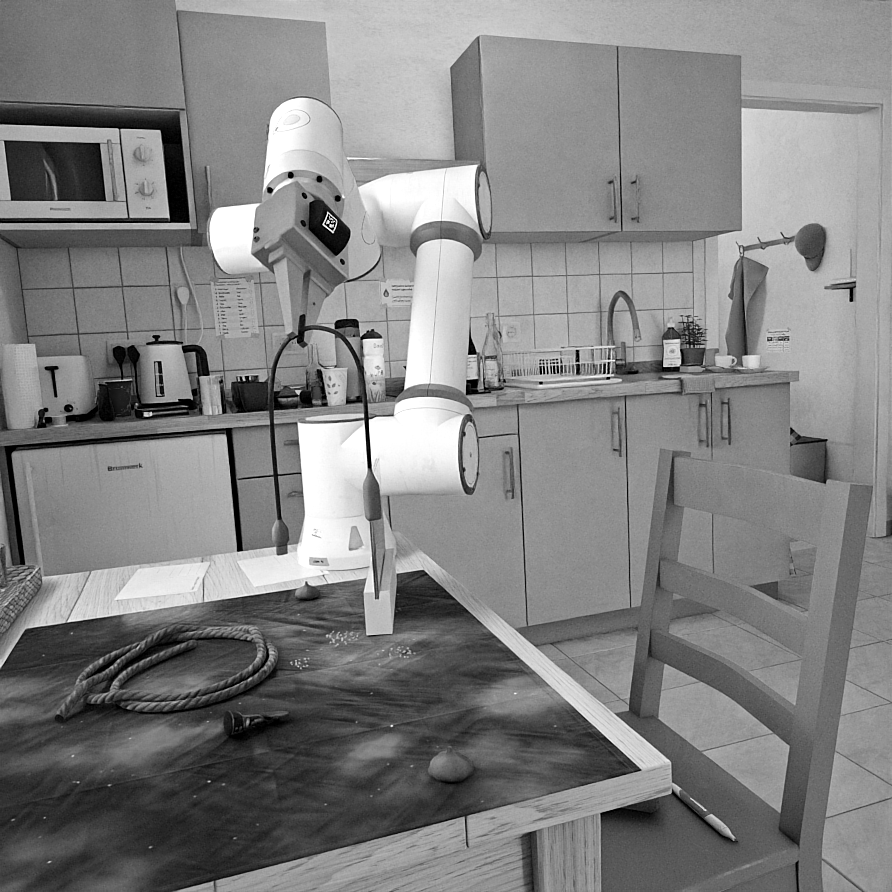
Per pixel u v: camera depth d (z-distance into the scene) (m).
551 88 2.694
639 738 0.592
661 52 2.815
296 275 0.672
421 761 0.573
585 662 2.528
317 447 1.088
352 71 2.780
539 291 3.105
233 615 0.921
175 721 0.658
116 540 2.123
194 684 0.731
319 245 0.691
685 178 2.903
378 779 0.553
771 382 2.763
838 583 0.870
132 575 1.123
